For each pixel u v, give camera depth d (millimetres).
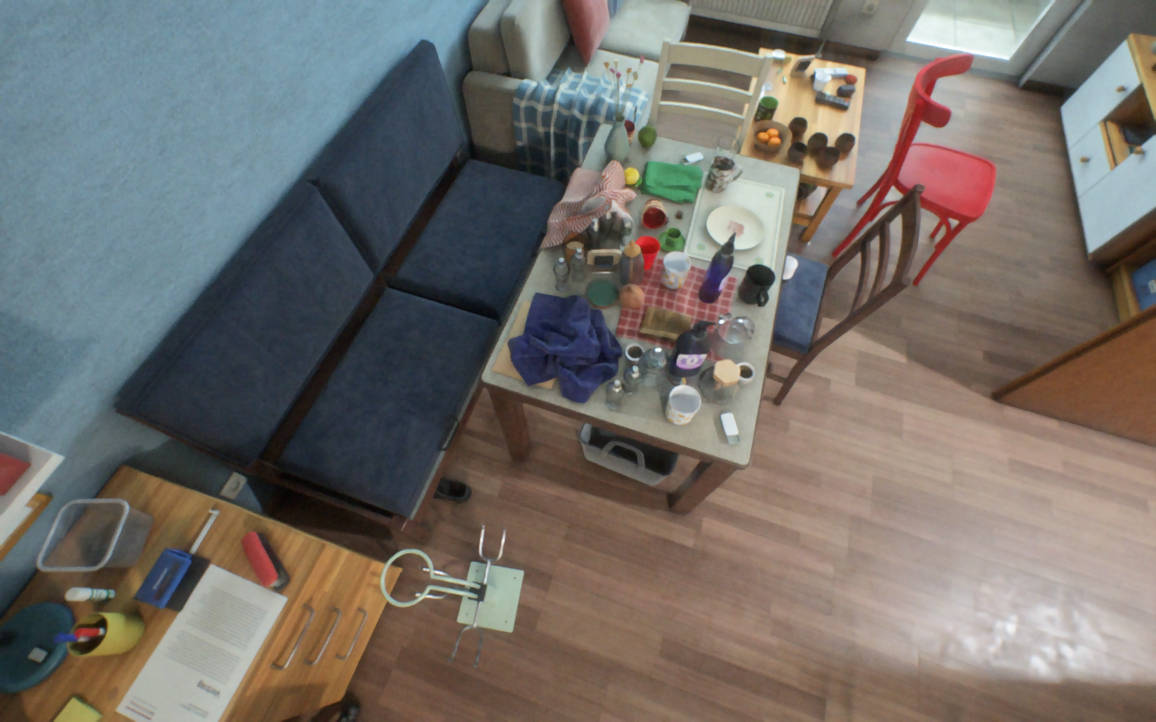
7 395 1012
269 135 1427
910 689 1680
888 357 2284
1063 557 1882
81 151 1012
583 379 1378
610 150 1747
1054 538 1914
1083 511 1963
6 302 968
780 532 1916
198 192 1274
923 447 2082
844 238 2619
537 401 1372
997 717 1645
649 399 1374
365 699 1655
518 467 2028
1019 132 3030
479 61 2285
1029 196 2775
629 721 1632
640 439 1422
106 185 1072
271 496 1903
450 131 2107
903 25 3227
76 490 1199
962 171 2221
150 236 1192
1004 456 2067
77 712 1023
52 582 1146
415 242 2046
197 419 1320
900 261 1483
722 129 3021
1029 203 2750
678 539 1901
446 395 1712
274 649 1140
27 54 894
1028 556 1883
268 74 1367
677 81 2021
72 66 959
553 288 1549
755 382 1402
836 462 2049
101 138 1039
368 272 1837
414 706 1647
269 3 1310
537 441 2081
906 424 2130
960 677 1698
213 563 1168
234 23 1236
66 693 1046
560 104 2192
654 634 1751
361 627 1495
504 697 1660
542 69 2411
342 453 1610
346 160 1605
